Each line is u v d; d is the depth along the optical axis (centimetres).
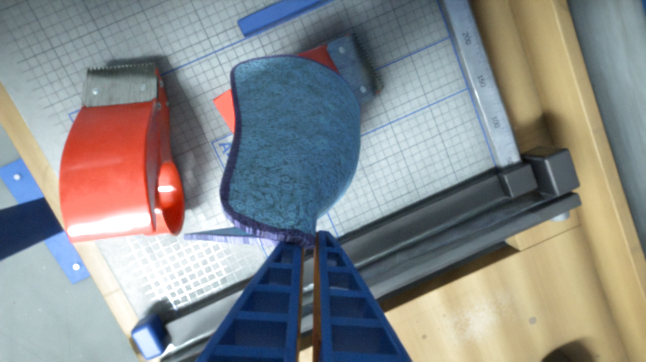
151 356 42.0
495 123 44.1
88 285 135.5
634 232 47.3
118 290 49.8
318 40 42.3
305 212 14.3
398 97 44.0
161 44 41.0
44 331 136.4
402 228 44.3
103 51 40.6
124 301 50.1
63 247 131.6
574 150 48.9
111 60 40.8
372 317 11.1
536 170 43.6
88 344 138.5
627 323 54.0
